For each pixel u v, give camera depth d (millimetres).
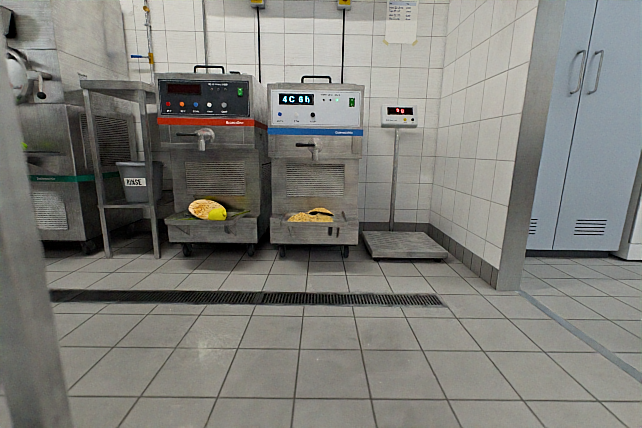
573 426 729
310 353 973
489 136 1526
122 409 754
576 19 1592
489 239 1511
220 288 1411
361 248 2021
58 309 1207
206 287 1419
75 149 1638
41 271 362
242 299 1303
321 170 1744
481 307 1280
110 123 1900
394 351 989
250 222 1704
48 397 374
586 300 1357
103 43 1836
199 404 772
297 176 1748
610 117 1696
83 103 1689
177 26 2055
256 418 735
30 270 348
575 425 731
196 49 2085
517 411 768
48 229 1698
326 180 1755
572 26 1599
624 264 1811
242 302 1276
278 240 1726
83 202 1700
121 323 1119
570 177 1764
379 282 1505
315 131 1603
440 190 2135
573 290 1454
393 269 1673
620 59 1634
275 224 1707
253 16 2046
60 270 1582
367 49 2093
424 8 2043
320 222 1506
